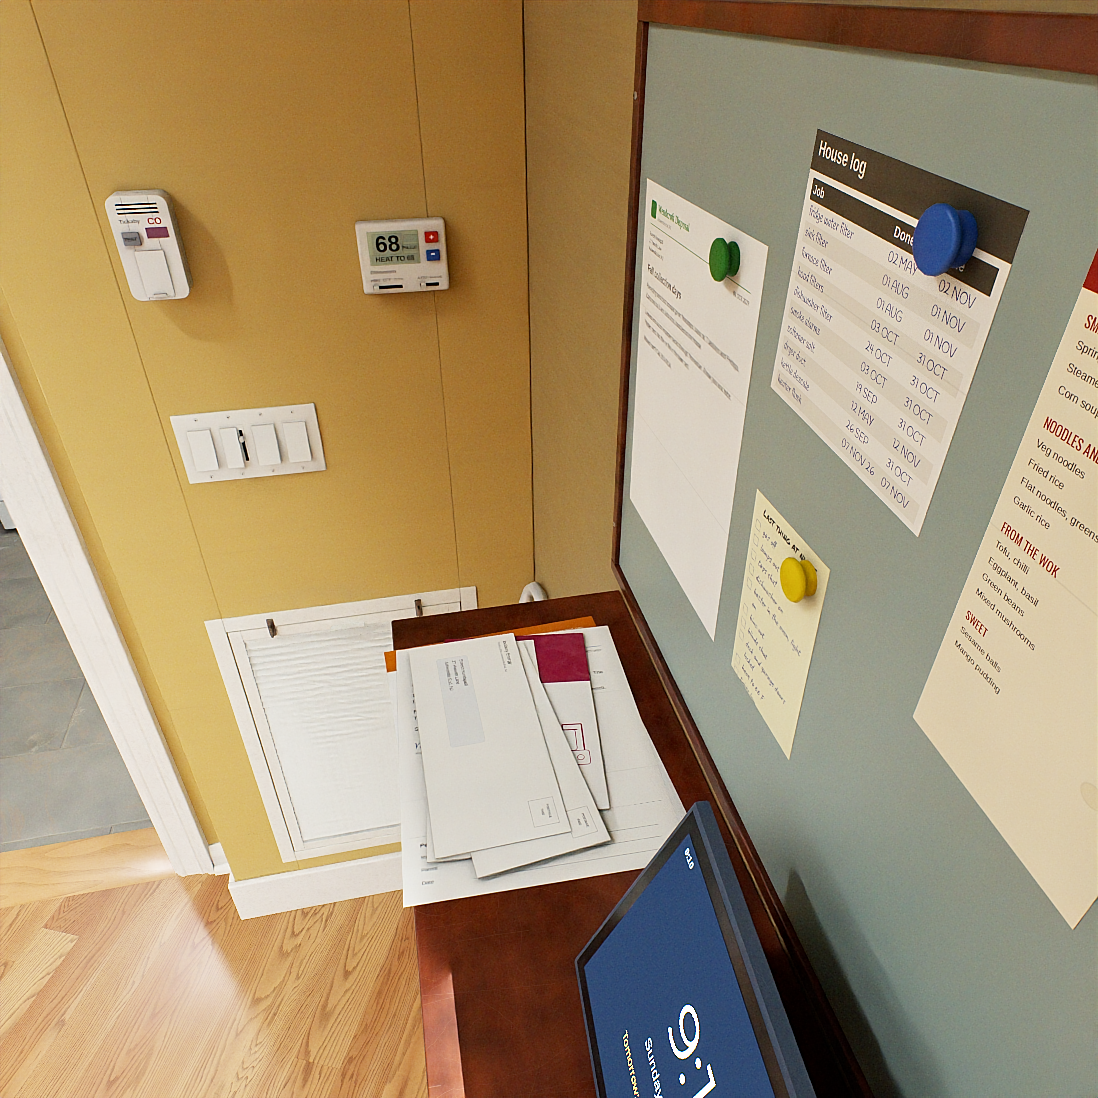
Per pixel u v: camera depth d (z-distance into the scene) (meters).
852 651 0.404
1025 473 0.277
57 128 0.969
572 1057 0.500
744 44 0.436
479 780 0.665
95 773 2.230
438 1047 0.505
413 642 0.816
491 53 1.020
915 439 0.333
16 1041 1.664
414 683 0.758
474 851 0.612
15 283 1.053
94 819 2.107
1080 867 0.274
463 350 1.231
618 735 0.714
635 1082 0.450
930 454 0.325
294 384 1.206
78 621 1.511
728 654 0.570
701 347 0.548
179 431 1.204
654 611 0.737
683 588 0.647
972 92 0.280
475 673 0.769
